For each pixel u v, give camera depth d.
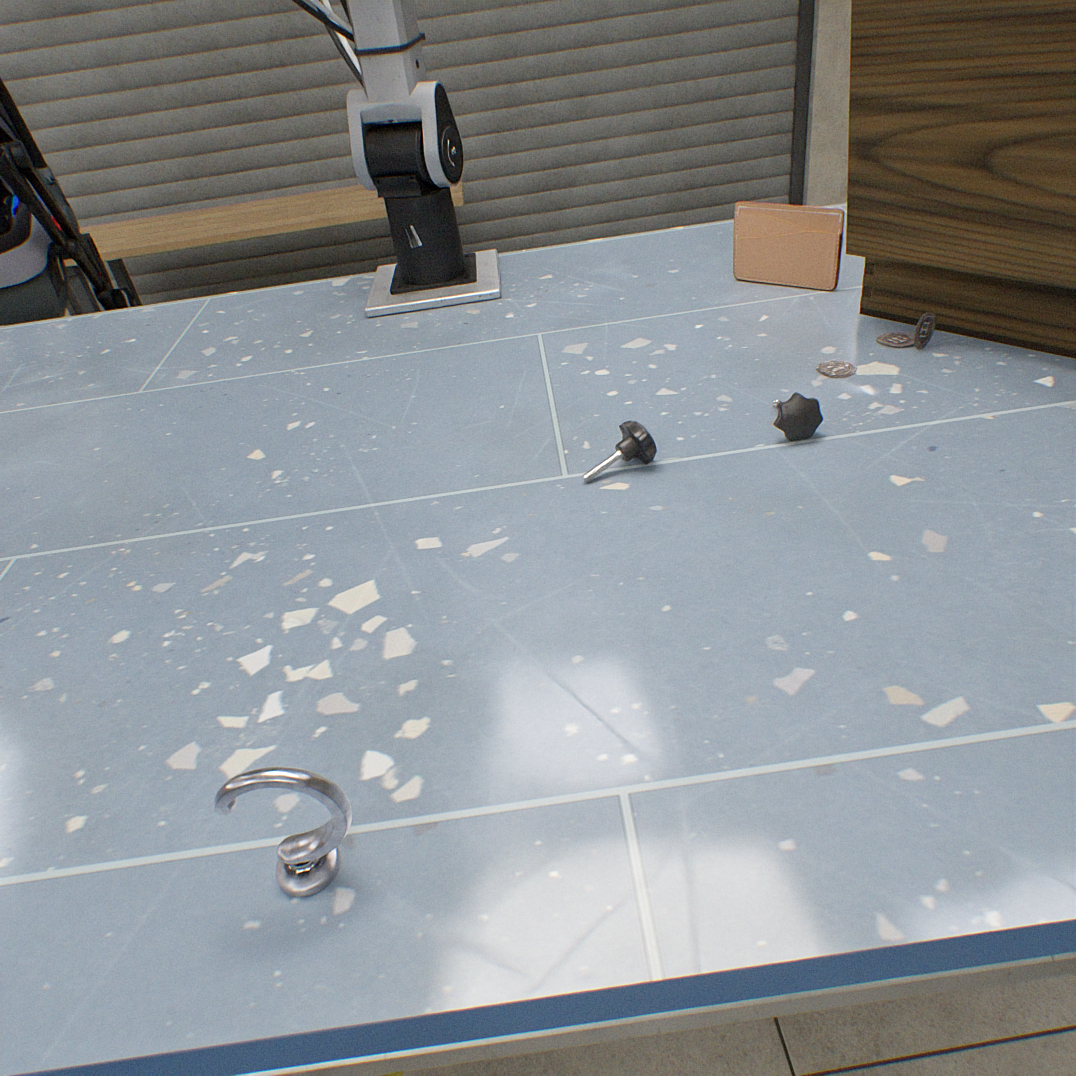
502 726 0.362
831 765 0.326
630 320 0.720
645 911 0.286
